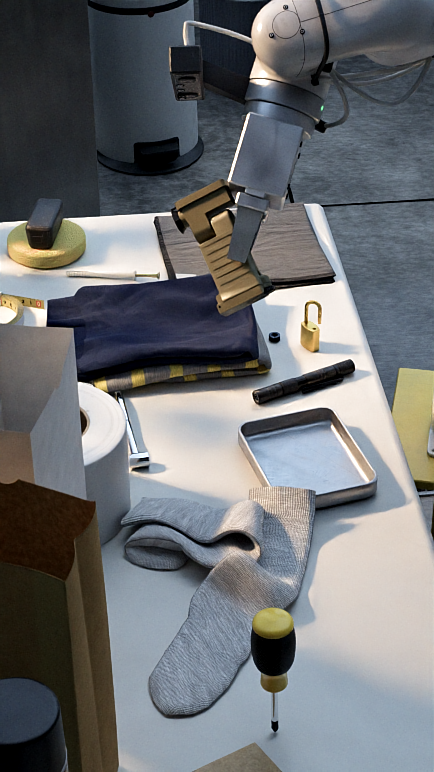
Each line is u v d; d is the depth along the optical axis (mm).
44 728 1006
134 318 1812
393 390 3015
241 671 1379
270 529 1522
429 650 1397
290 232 2004
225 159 3820
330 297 1889
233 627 1413
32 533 1183
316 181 3719
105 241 2008
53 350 1350
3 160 3000
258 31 1445
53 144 3037
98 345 1762
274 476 1600
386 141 3889
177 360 1725
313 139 3904
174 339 1770
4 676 1137
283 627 1236
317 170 3766
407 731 1319
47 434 1256
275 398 1718
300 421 1667
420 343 3147
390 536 1526
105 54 3641
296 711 1339
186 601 1454
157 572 1487
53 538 1176
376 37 1428
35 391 1378
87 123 3051
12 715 1015
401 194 3661
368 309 3254
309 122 1496
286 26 1434
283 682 1275
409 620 1429
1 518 1182
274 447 1641
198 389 1734
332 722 1328
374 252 3444
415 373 1875
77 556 1108
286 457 1626
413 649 1398
